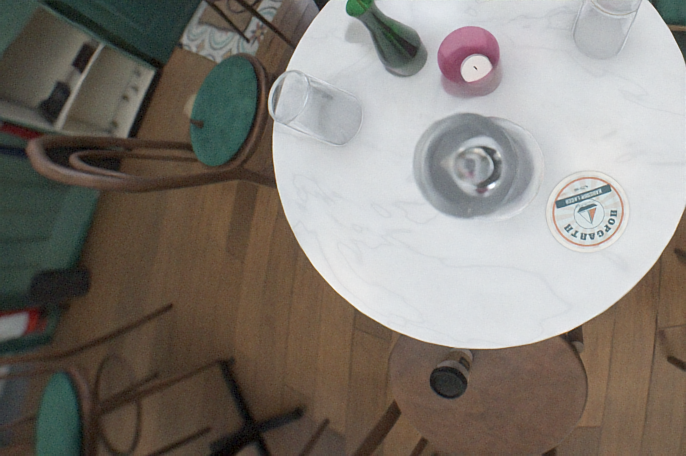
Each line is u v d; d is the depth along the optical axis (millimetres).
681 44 866
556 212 250
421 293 193
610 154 287
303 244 204
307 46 358
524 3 404
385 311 175
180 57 1042
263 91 574
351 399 314
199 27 1181
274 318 437
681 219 764
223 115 495
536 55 358
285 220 691
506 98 326
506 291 201
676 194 255
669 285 630
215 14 1236
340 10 397
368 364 420
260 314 428
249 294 463
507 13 394
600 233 236
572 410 212
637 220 243
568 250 228
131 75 800
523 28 381
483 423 191
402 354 271
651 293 620
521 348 302
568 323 180
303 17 1244
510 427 188
